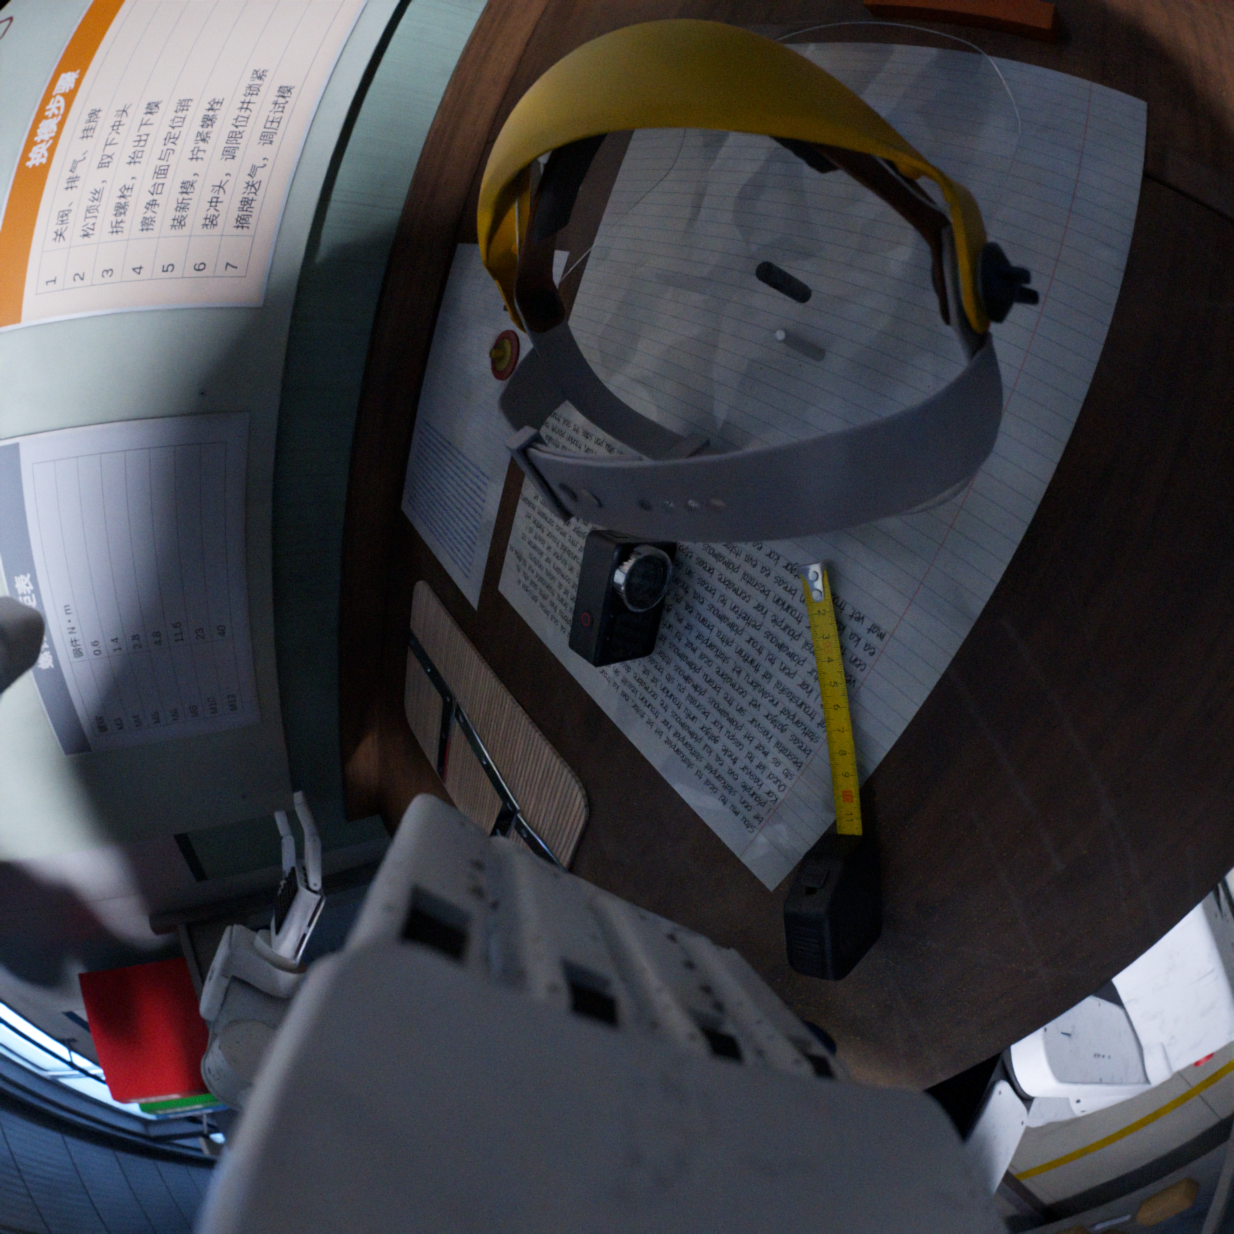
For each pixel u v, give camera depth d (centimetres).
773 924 26.5
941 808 19.3
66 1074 70.9
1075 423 13.7
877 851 21.3
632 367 29.4
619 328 29.7
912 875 20.4
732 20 18.3
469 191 42.2
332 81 25.6
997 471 16.3
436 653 54.1
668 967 7.5
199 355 35.0
